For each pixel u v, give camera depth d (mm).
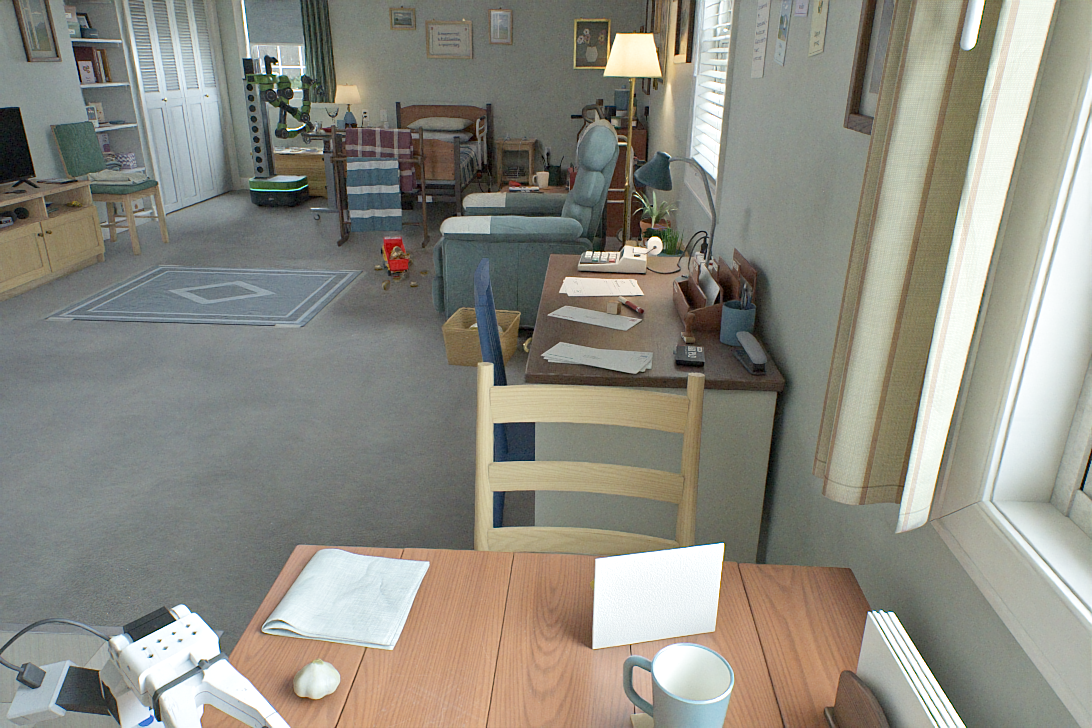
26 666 569
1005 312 857
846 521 1375
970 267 791
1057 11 780
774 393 1772
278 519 2551
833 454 936
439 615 1008
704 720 758
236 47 8070
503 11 7801
